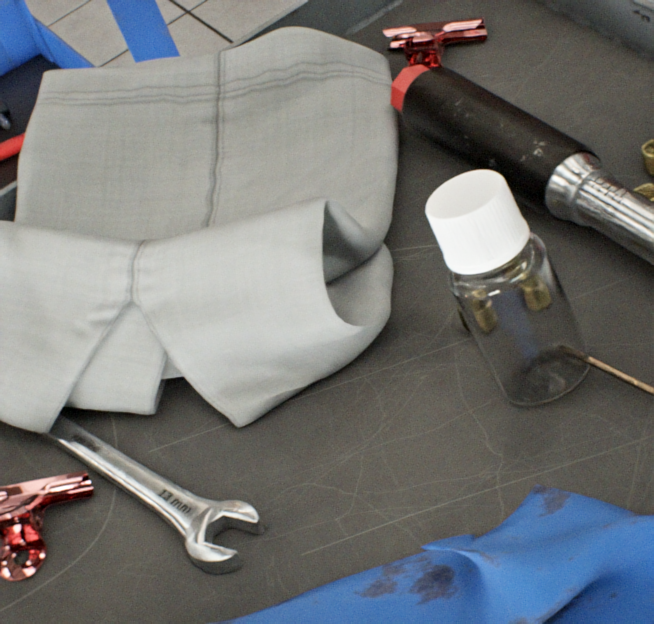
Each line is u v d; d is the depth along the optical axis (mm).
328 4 876
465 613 589
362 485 658
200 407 719
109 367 719
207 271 703
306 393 705
